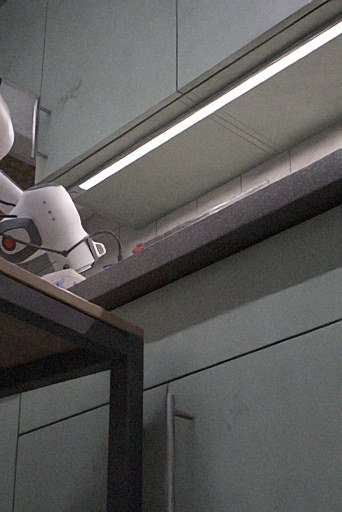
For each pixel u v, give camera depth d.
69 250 1.684
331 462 0.933
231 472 1.031
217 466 1.049
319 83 1.755
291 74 1.727
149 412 1.164
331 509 0.916
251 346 1.063
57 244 1.692
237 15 1.688
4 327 1.091
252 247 1.108
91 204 2.163
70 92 2.071
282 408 1.001
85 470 1.228
